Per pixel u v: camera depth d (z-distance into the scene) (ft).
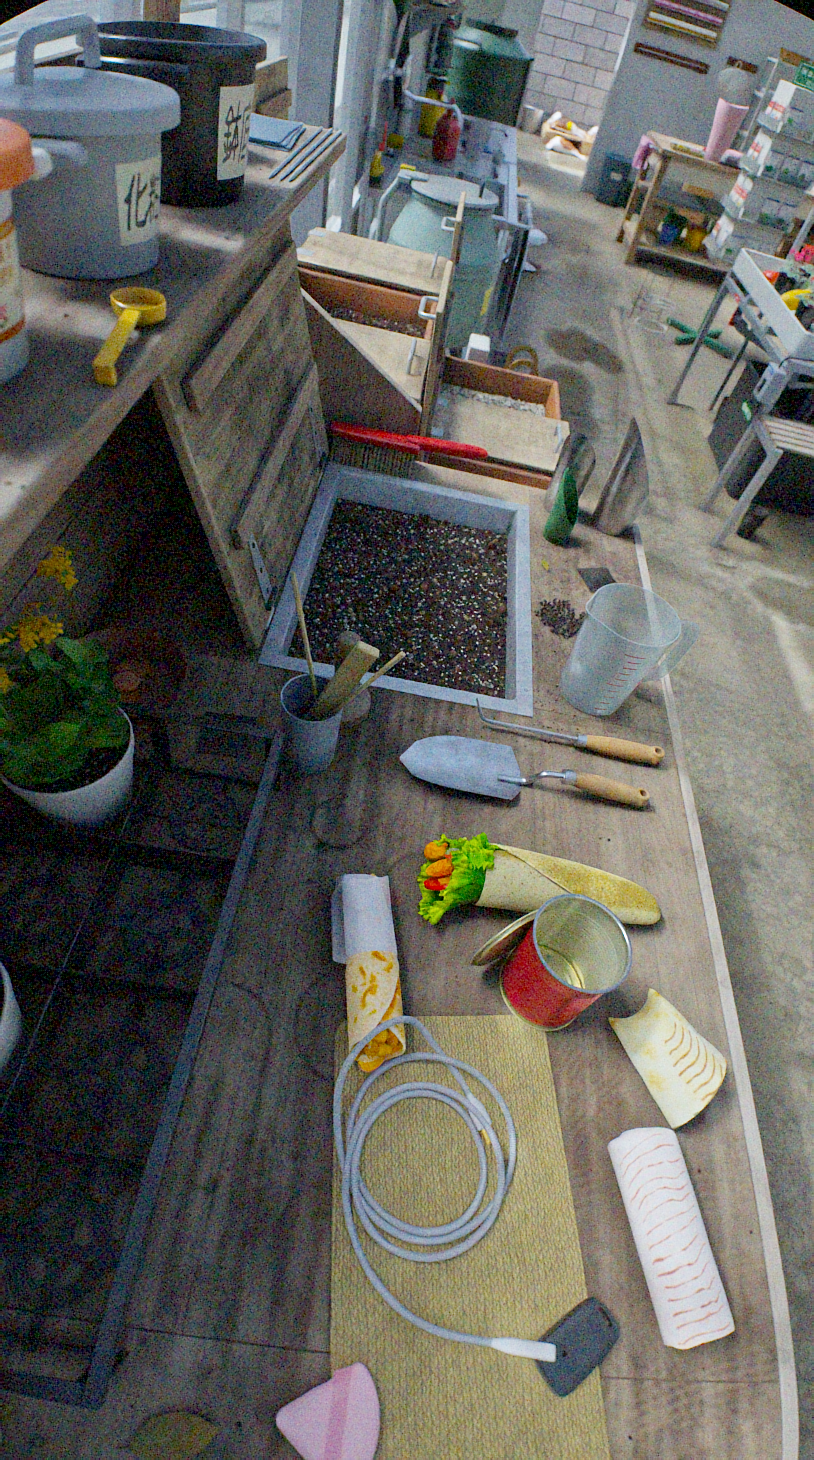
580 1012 1.962
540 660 3.078
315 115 5.908
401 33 8.211
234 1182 1.675
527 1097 1.910
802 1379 3.626
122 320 1.275
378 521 3.779
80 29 1.225
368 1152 1.756
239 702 2.610
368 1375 1.457
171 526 3.186
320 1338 1.519
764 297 8.788
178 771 2.355
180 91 1.613
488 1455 1.425
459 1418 1.461
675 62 18.108
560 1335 1.549
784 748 6.800
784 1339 1.664
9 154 0.891
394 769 2.546
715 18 16.845
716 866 5.739
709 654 7.525
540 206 18.796
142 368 1.282
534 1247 1.693
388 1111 1.824
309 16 5.314
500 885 2.123
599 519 3.817
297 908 2.141
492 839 2.435
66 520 2.357
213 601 2.926
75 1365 1.406
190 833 2.233
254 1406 1.423
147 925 2.011
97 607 2.749
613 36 24.195
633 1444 1.483
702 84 18.484
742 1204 1.848
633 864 2.481
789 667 7.649
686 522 9.242
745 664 7.533
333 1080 1.857
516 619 3.225
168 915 2.041
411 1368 1.504
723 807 6.163
